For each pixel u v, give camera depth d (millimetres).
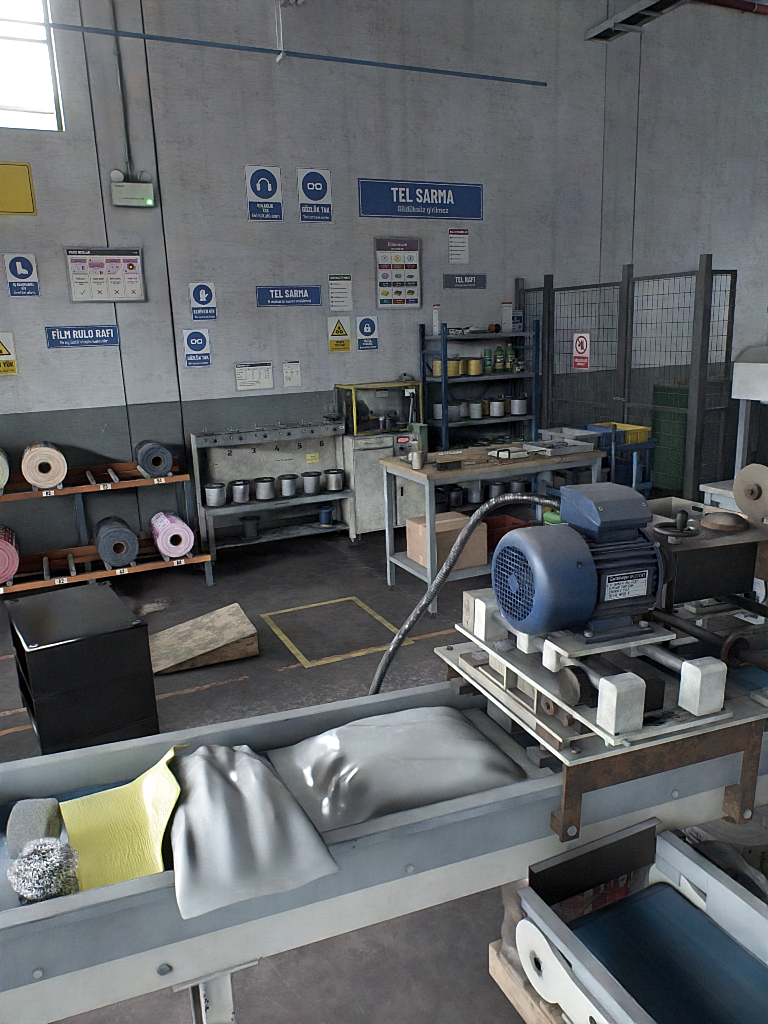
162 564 5020
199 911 815
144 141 5404
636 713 977
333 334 6291
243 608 4748
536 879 1090
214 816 901
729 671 1599
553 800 1137
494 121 6533
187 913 814
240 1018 1903
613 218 7264
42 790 1158
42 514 5608
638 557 1105
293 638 4253
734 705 1222
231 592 5051
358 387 5794
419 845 1058
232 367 5991
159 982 950
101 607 3311
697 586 1581
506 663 1196
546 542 1055
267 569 5514
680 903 1126
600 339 7485
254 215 5829
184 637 4158
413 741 1202
